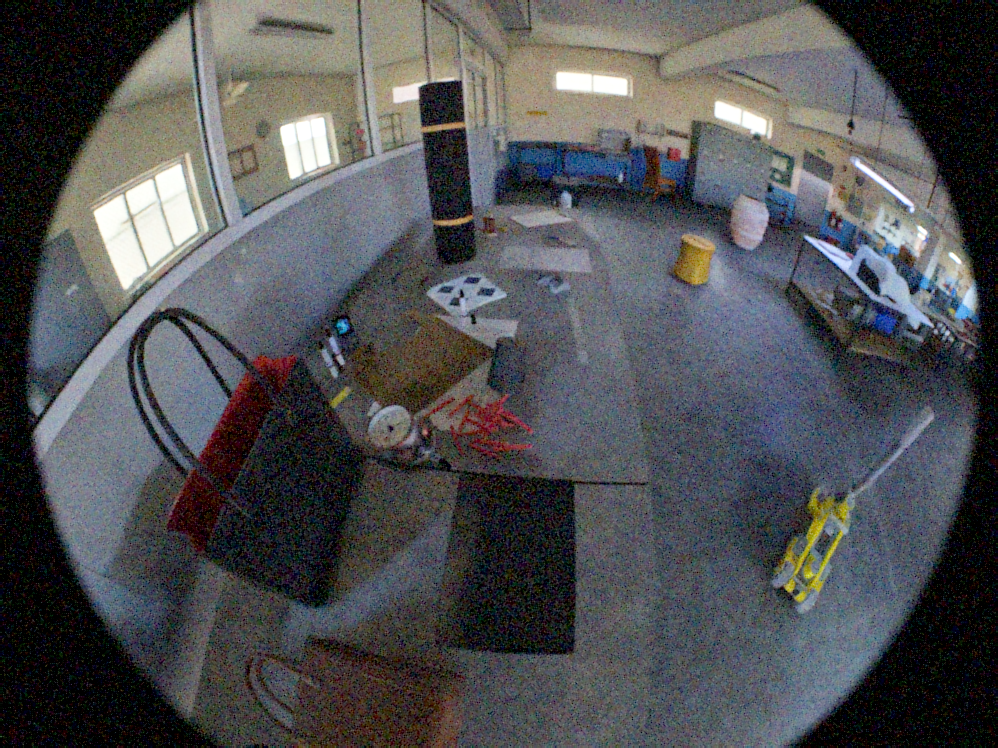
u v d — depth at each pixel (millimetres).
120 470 302
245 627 331
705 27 1605
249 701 204
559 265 1264
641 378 1894
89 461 215
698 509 1253
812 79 1464
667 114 4397
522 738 247
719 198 4919
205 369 618
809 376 1790
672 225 4055
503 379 723
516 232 1557
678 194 5308
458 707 269
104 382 281
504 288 1142
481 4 1956
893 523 737
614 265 3003
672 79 3772
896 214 4422
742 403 1683
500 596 401
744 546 1061
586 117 4828
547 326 969
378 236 1533
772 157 4201
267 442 359
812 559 810
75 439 186
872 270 1370
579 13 2148
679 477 1393
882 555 648
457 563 441
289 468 397
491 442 666
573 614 372
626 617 400
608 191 5425
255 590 401
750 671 593
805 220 4853
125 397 344
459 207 1138
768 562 962
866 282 1479
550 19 2473
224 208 599
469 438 693
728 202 4951
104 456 261
